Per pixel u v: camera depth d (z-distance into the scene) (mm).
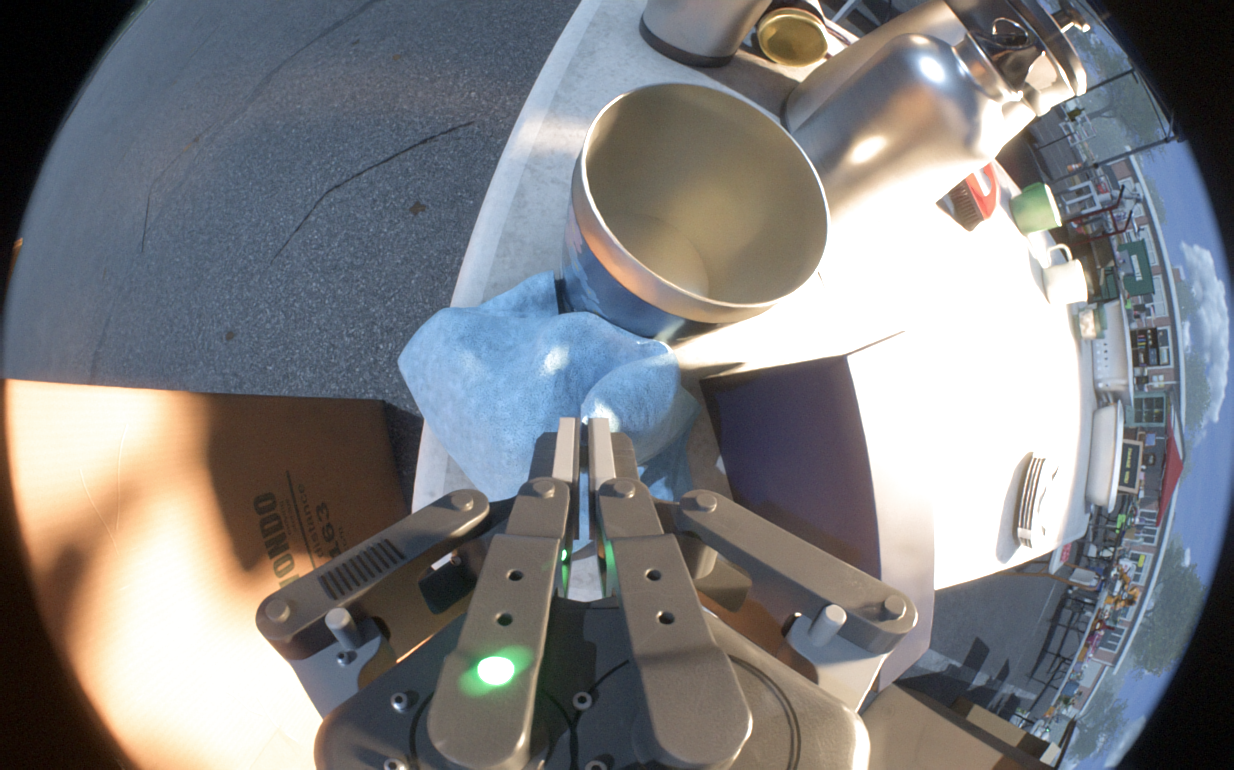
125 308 595
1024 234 383
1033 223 347
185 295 708
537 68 972
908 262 298
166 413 201
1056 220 297
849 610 54
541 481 88
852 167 142
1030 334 371
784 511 186
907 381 123
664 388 160
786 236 158
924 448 125
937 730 778
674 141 161
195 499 225
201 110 644
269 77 742
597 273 135
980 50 55
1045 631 1947
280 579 338
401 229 890
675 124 147
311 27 766
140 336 636
